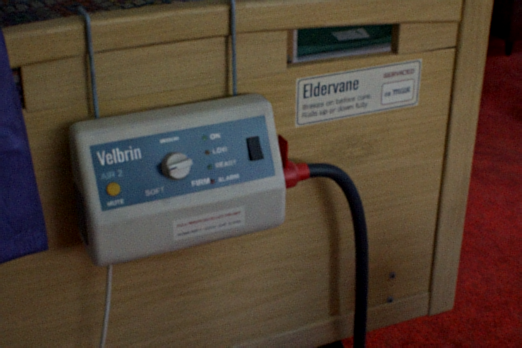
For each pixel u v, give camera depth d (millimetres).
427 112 1347
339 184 1253
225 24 1131
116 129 1078
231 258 1310
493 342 1969
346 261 1411
